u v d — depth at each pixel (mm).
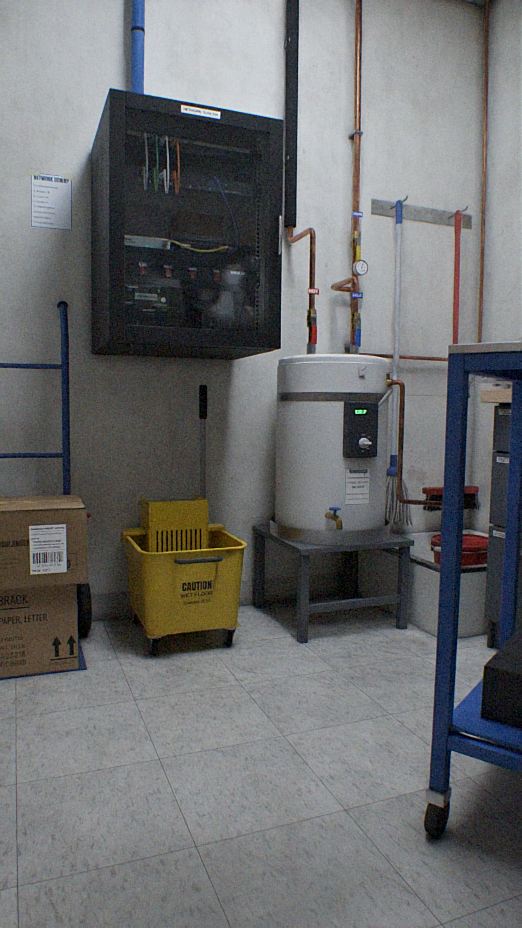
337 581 2639
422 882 1006
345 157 2485
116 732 1489
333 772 1331
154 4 2164
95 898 964
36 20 2032
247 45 2299
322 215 2471
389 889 991
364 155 2514
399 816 1180
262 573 2454
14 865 1031
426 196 2636
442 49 2604
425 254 2659
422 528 2773
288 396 2171
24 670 1791
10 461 2134
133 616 2245
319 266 2486
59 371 2166
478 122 2701
